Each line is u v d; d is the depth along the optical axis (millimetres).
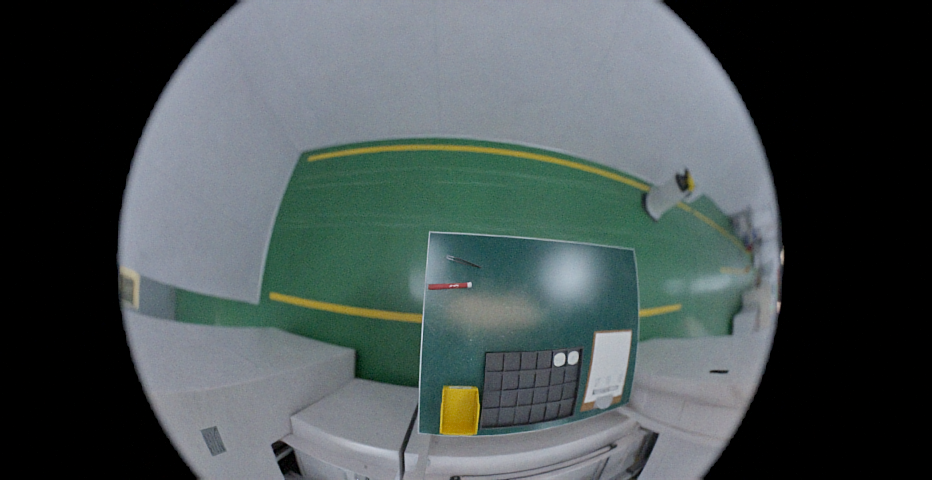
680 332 1239
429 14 607
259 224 1360
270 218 1503
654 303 1342
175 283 439
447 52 907
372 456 467
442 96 1297
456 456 482
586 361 587
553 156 1699
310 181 1643
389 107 1390
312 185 1630
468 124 1582
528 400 559
